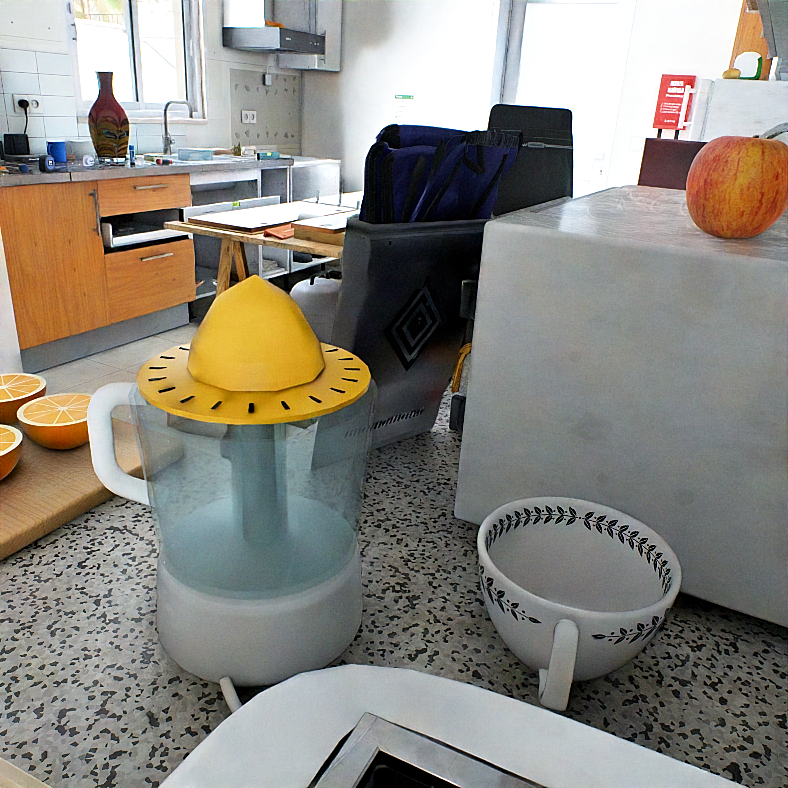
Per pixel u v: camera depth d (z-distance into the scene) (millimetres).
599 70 4415
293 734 151
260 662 386
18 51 3278
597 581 460
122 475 426
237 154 4362
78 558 504
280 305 359
